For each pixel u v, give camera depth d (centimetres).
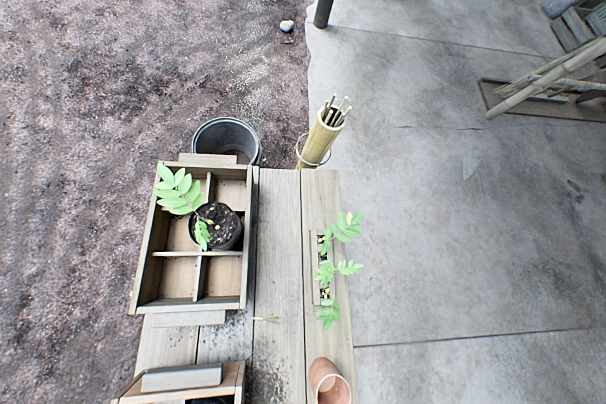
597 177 149.0
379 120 135.8
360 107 136.8
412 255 111.4
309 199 64.1
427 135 137.9
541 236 126.9
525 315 110.4
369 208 116.0
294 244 59.4
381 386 91.2
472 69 165.0
